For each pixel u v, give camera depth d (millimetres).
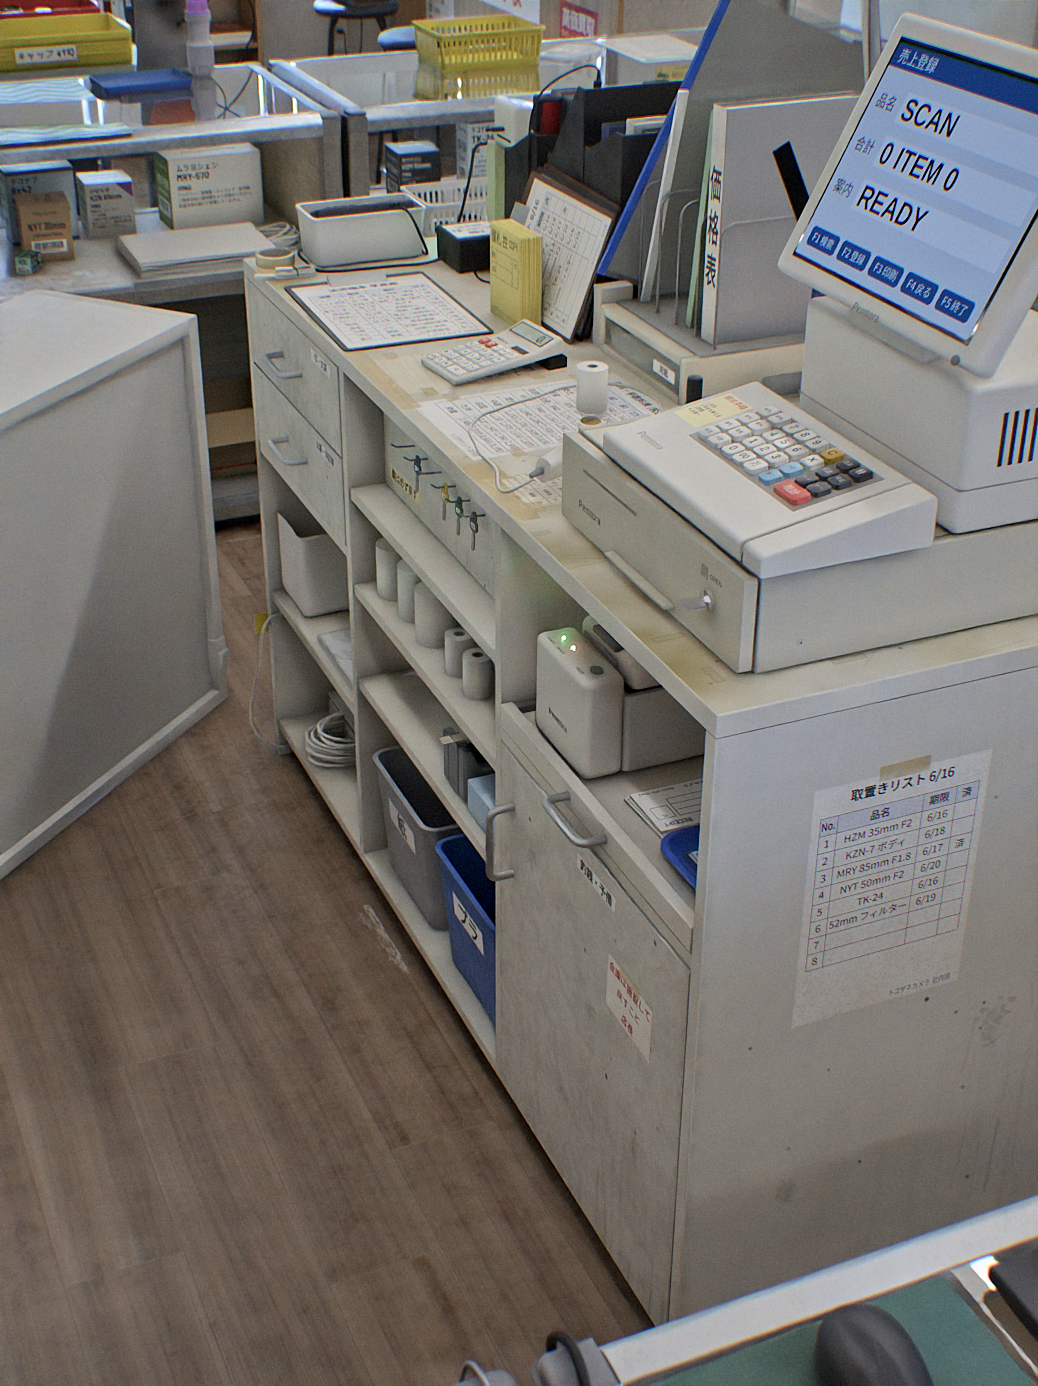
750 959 1909
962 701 1859
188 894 3060
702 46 2437
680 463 1902
